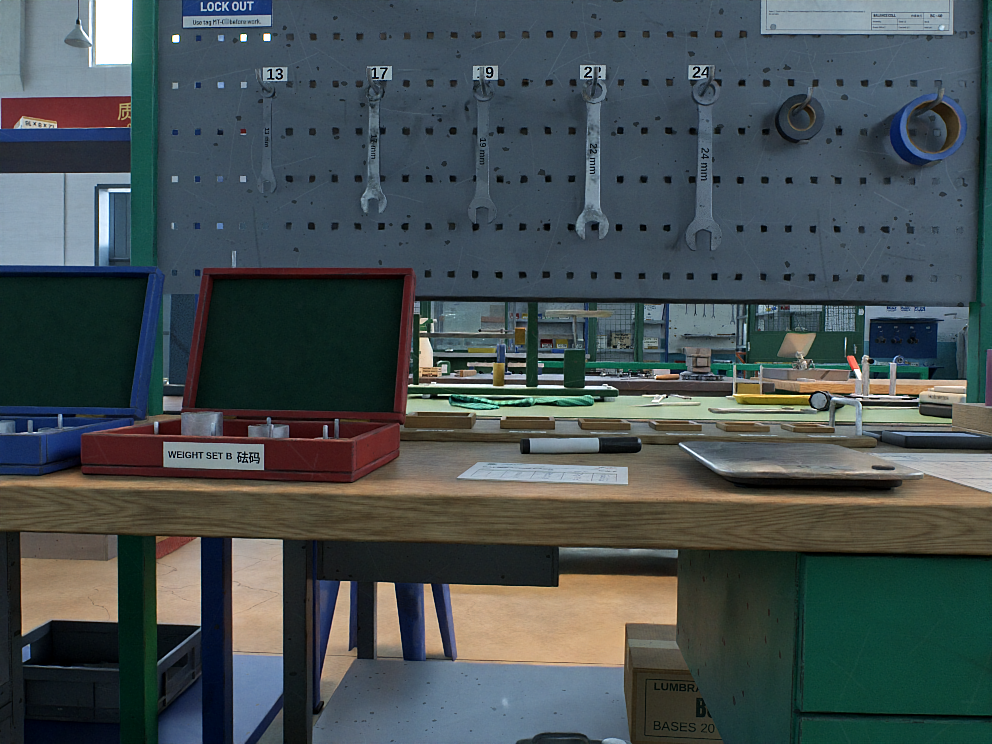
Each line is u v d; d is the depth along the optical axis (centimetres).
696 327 1278.0
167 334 1360.4
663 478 72.9
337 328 90.7
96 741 161.6
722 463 69.9
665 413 152.9
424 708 179.7
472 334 195.3
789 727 67.7
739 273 128.1
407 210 130.3
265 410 87.4
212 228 132.0
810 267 127.5
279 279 93.0
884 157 126.4
